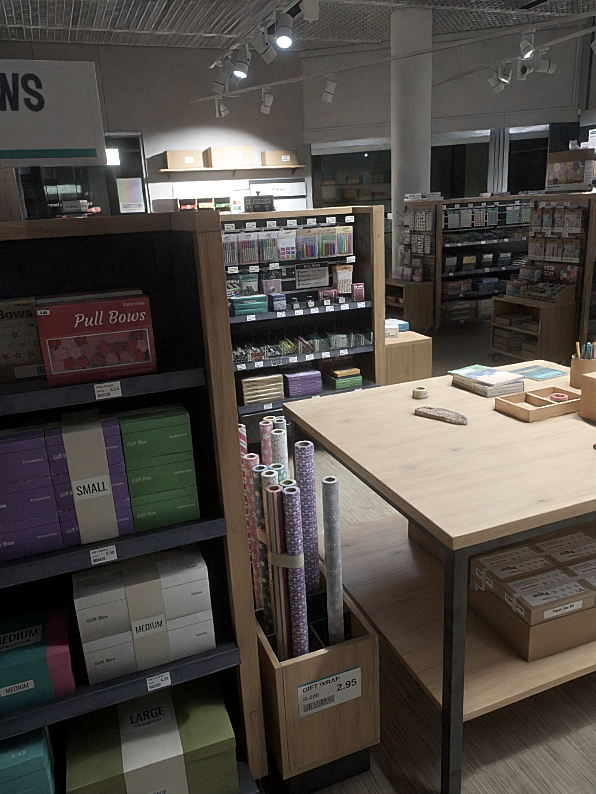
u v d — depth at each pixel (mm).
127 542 1181
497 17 7942
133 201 8729
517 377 2111
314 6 4075
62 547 1174
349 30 8132
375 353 3669
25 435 1124
